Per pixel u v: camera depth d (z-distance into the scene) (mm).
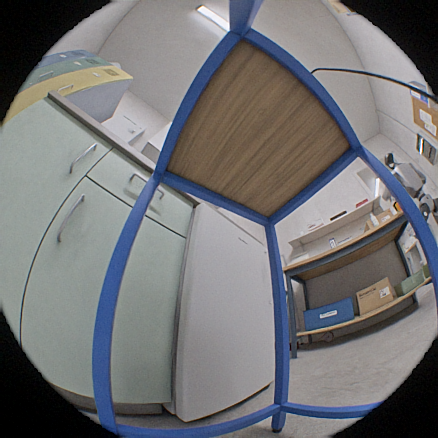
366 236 851
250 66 179
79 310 168
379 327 551
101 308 139
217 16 577
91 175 313
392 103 678
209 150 333
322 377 310
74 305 164
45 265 138
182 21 613
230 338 389
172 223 508
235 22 75
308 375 387
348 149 283
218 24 702
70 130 253
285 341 265
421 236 86
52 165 198
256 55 158
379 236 763
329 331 1003
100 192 328
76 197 259
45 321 78
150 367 210
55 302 125
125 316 252
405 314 375
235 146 324
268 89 214
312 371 419
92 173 317
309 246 1889
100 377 63
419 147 553
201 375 245
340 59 781
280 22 584
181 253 484
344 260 1219
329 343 848
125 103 1220
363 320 856
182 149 329
